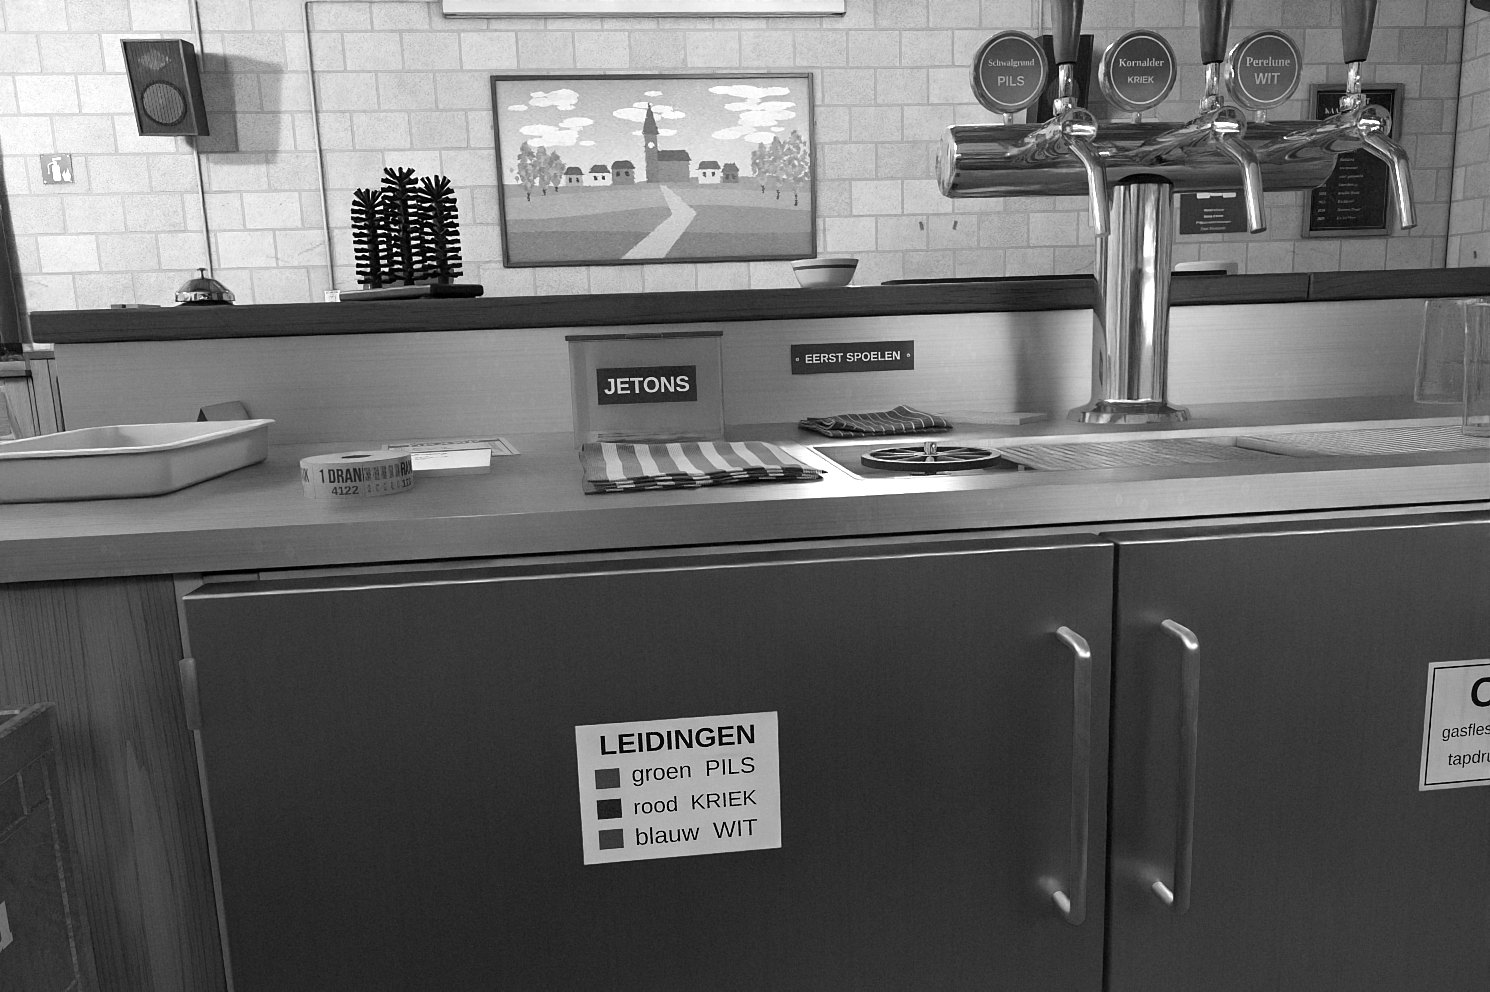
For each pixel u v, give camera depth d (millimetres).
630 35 5474
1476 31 5889
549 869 761
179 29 5226
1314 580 792
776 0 5421
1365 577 797
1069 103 1037
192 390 1296
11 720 650
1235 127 1036
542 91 5460
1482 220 5918
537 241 5582
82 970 699
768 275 5760
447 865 751
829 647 757
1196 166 1200
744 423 1381
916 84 5680
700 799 764
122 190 5319
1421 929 856
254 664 712
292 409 1313
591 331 1339
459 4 5252
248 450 1076
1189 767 761
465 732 737
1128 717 793
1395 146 1022
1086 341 1416
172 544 714
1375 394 1477
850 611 754
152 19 5205
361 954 755
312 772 729
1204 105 1059
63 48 5182
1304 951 846
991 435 1138
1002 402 1417
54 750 679
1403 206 1011
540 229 5573
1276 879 832
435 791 741
